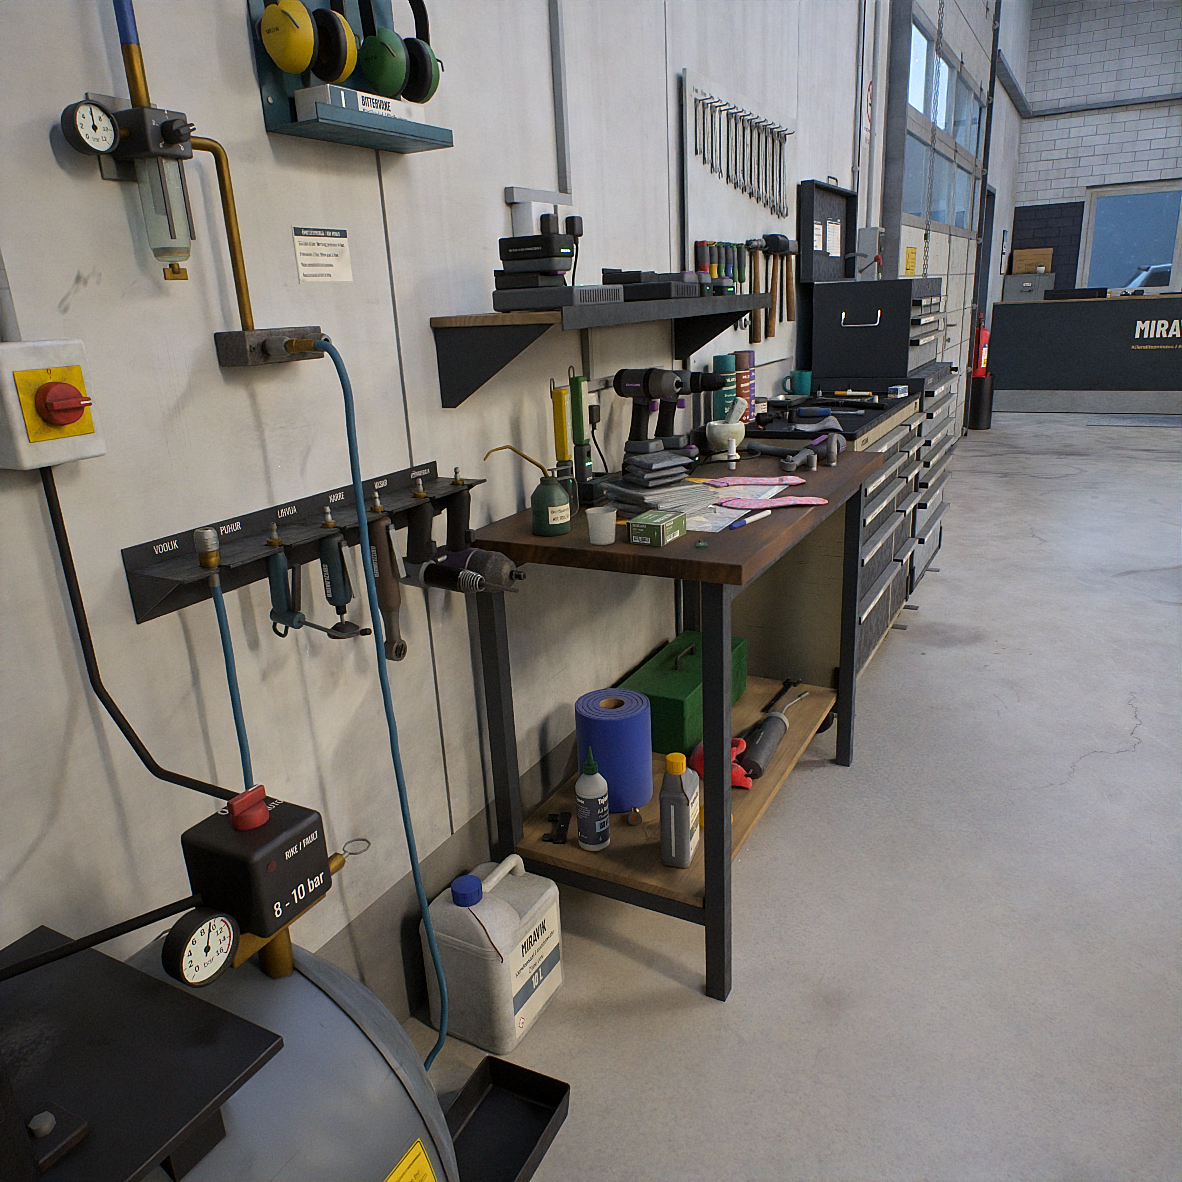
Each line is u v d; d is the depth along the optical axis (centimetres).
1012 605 382.0
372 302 147.7
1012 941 189.6
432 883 179.6
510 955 162.7
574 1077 161.9
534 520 169.7
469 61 162.7
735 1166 144.0
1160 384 850.1
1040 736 272.9
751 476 213.9
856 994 177.6
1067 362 880.7
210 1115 71.4
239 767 133.8
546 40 183.1
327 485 143.3
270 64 124.9
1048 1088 155.0
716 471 221.9
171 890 125.6
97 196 106.2
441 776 178.4
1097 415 870.5
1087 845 220.0
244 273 119.7
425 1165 87.2
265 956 89.3
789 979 182.3
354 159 140.9
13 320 97.3
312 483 140.5
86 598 110.3
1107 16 941.3
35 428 96.2
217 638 127.9
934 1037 166.6
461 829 186.5
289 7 118.1
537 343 192.1
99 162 105.7
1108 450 699.3
